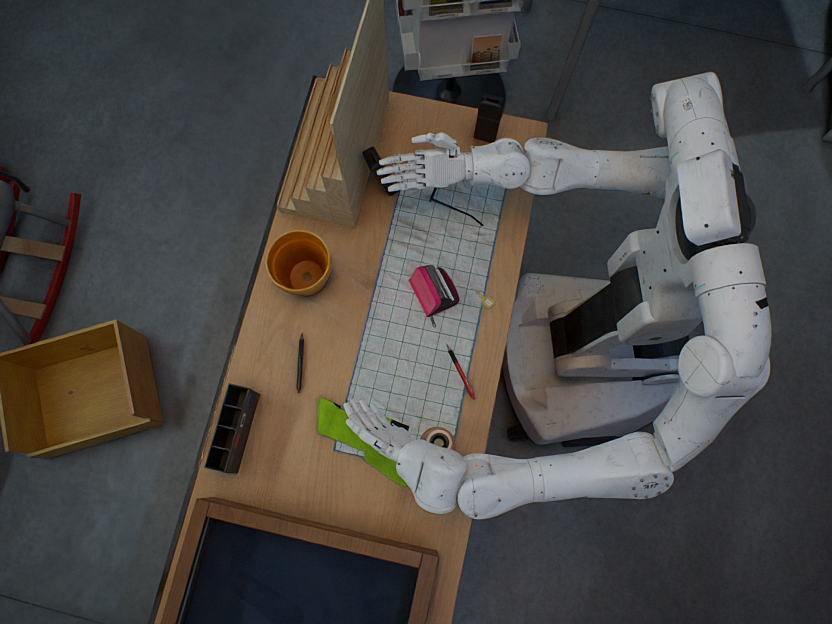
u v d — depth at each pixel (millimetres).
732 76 2711
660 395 1981
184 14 2776
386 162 1258
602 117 2655
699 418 1008
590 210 2547
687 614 2168
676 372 1968
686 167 933
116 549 2213
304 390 1436
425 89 2646
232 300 2445
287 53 2726
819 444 2316
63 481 2270
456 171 1282
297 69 2706
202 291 2453
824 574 2201
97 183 2568
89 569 2195
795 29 2777
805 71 2722
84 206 2542
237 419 1414
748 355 918
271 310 1483
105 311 2431
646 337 1396
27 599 2168
